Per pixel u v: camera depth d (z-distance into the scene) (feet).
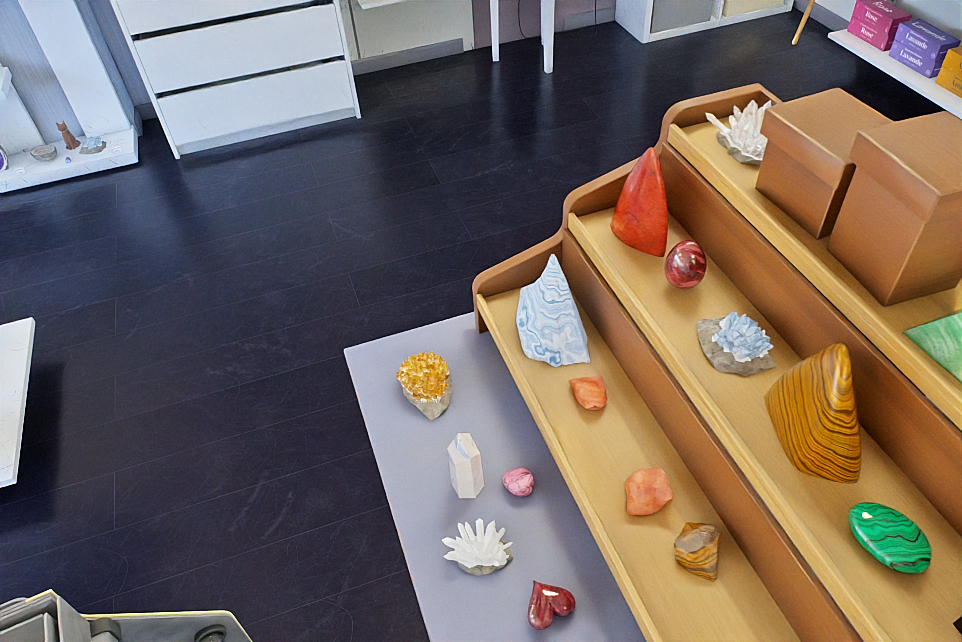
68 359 7.466
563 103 10.505
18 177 9.550
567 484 2.166
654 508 2.019
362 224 8.775
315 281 8.100
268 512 6.102
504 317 2.621
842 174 1.843
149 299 8.040
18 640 2.087
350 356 2.787
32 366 7.424
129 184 9.647
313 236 8.664
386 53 11.411
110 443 6.691
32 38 9.219
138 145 10.325
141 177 9.748
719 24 11.922
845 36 10.423
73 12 9.063
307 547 5.860
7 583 5.783
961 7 9.497
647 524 2.028
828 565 1.621
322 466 6.392
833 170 1.861
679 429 2.121
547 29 10.662
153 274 8.334
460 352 2.771
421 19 11.236
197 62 9.252
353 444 6.538
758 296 2.186
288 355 7.340
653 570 1.934
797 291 2.000
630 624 2.027
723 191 2.243
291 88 9.887
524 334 2.467
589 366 2.439
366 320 7.629
